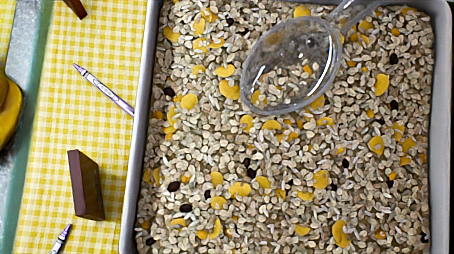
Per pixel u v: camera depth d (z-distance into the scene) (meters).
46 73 0.644
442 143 0.516
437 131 0.529
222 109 0.535
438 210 0.511
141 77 0.518
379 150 0.527
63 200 0.618
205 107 0.533
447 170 0.506
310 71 0.538
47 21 0.104
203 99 0.537
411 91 0.542
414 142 0.536
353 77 0.537
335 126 0.528
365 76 0.539
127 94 0.642
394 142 0.533
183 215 0.510
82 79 0.644
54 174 0.623
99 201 0.618
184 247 0.507
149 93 0.544
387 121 0.533
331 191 0.517
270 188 0.514
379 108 0.534
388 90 0.543
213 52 0.540
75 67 0.642
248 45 0.545
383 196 0.518
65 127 0.633
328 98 0.529
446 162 0.507
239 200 0.516
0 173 0.624
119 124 0.635
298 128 0.528
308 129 0.528
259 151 0.520
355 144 0.526
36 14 0.659
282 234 0.515
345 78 0.536
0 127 0.602
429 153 0.540
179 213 0.511
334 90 0.534
